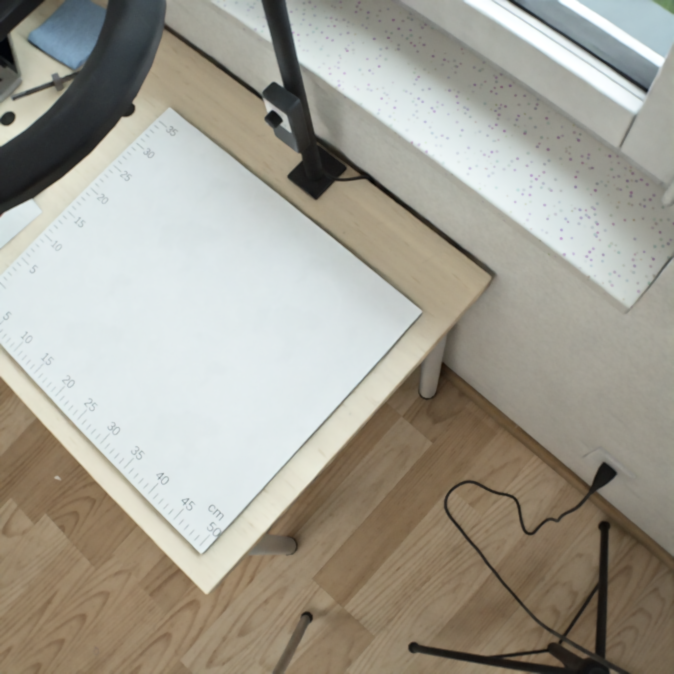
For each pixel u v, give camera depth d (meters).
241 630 1.644
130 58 0.450
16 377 1.067
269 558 1.683
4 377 1.069
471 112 0.853
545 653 1.570
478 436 1.716
